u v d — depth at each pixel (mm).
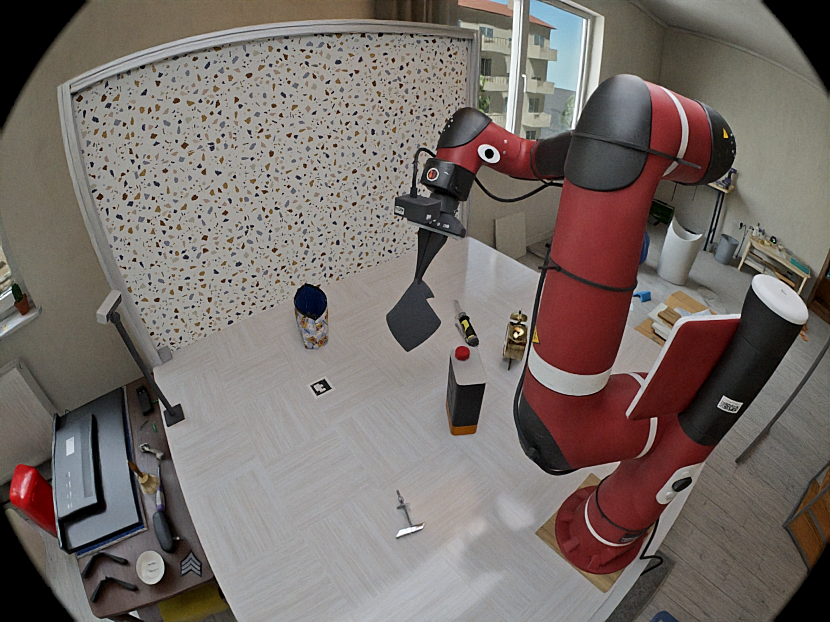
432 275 1427
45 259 1015
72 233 1075
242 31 688
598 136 279
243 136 893
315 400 942
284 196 1079
